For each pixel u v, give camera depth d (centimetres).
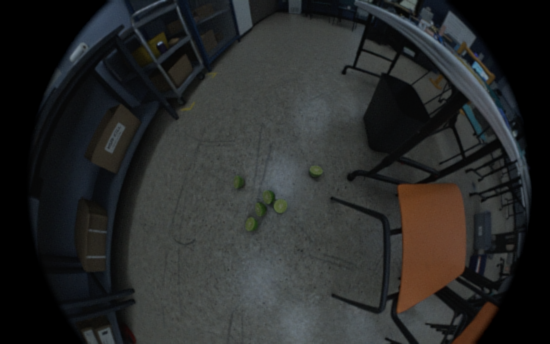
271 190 77.2
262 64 112.5
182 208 76.2
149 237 71.3
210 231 72.2
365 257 64.7
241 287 63.4
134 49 53.3
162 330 50.4
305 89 98.4
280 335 53.9
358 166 79.0
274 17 188.4
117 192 57.4
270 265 66.5
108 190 57.9
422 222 26.0
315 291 61.5
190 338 50.9
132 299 55.3
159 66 56.8
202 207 76.0
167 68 88.1
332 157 81.1
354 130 86.2
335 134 85.5
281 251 68.4
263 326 56.1
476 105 8.0
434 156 79.3
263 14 159.3
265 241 70.1
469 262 47.4
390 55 131.2
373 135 74.6
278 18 183.2
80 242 31.5
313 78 102.8
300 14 200.3
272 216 73.4
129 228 73.1
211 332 53.8
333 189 75.9
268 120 90.2
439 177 43.4
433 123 23.7
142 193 80.4
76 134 34.7
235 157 83.5
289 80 102.4
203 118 94.6
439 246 23.6
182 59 78.0
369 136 80.4
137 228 73.1
